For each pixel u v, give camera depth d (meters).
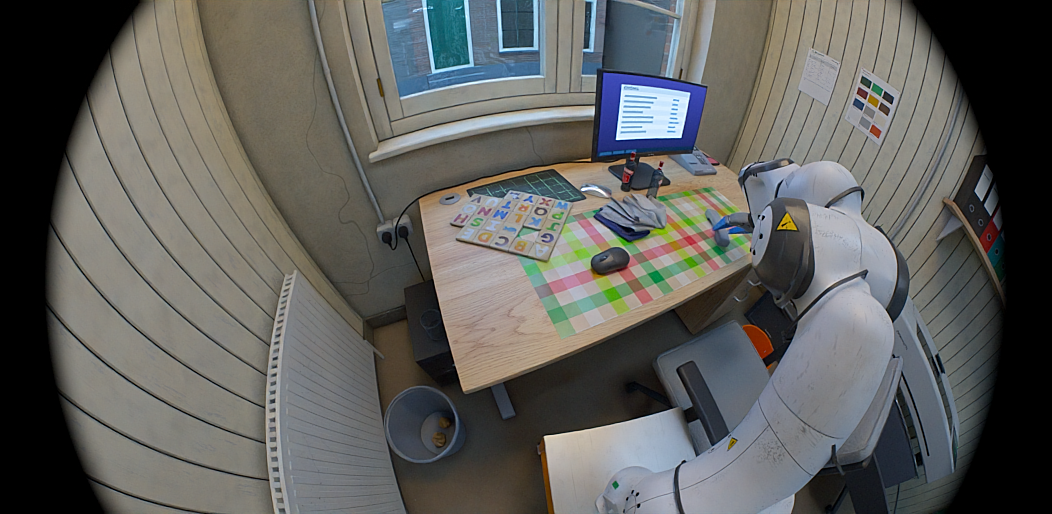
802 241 0.153
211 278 0.347
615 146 0.802
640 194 0.872
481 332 0.573
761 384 0.696
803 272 0.149
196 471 0.140
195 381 0.232
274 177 0.616
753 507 0.131
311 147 0.624
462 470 0.966
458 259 0.708
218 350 0.328
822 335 0.121
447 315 0.600
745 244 0.744
